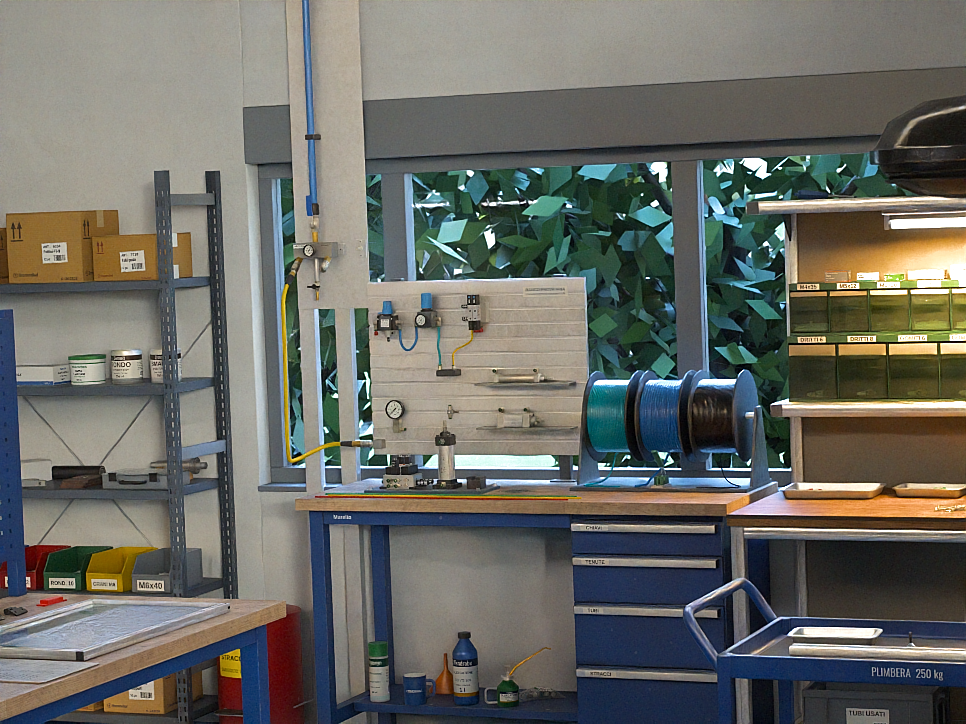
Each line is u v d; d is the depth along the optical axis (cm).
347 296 860.8
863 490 751.8
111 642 533.1
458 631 858.7
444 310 844.7
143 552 875.4
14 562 618.2
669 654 770.9
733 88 806.1
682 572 767.4
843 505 740.9
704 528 760.4
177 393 849.1
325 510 808.5
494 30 837.6
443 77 845.9
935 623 556.5
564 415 829.9
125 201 896.8
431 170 859.4
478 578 854.4
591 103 825.0
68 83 902.3
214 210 883.2
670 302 1117.6
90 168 901.4
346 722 877.9
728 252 1132.2
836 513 722.7
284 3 866.8
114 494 858.9
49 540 919.5
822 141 806.0
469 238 1104.4
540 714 808.5
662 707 773.1
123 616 573.2
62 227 866.2
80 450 911.6
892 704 743.5
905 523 709.5
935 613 781.4
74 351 909.5
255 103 874.0
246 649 592.6
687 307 827.5
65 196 906.2
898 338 763.3
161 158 889.9
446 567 858.7
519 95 834.6
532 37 832.6
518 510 782.5
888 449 783.3
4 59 911.9
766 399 1142.0
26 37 907.7
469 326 834.2
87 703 521.0
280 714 856.0
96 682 515.8
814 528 721.9
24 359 918.0
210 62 879.6
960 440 774.4
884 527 711.9
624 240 1109.5
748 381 800.2
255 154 874.1
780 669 520.6
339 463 1219.1
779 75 801.2
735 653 534.0
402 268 866.2
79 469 898.3
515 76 835.9
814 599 796.1
